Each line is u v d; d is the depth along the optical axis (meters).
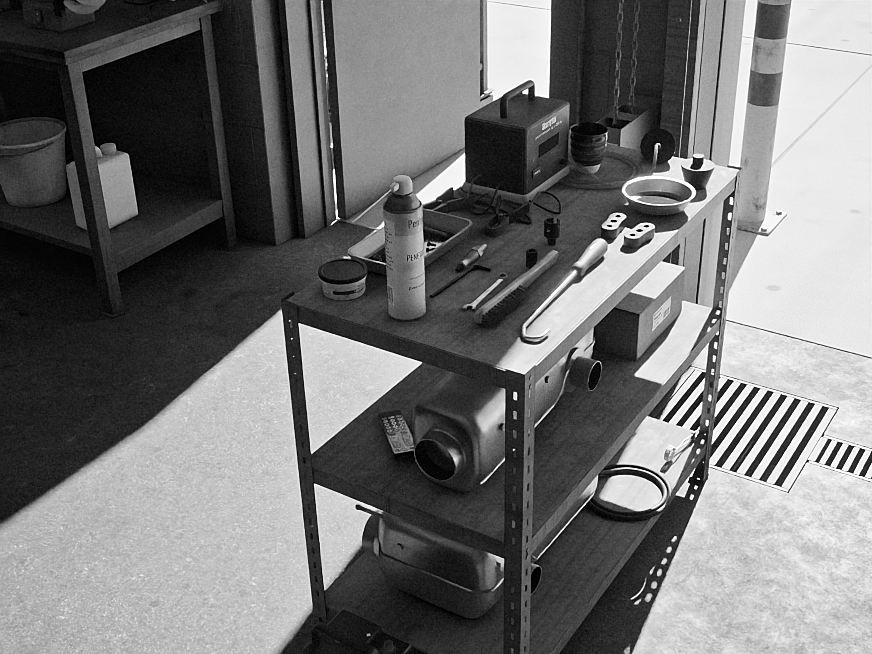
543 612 2.406
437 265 2.204
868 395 3.311
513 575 2.359
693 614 2.571
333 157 4.314
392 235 1.942
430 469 2.152
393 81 4.453
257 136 4.057
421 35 4.537
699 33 2.991
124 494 2.993
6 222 4.013
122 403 3.366
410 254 1.956
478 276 2.161
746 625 2.537
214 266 4.121
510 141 2.383
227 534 2.847
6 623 2.593
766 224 4.296
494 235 2.302
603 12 3.145
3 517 2.921
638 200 2.419
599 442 2.310
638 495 2.735
